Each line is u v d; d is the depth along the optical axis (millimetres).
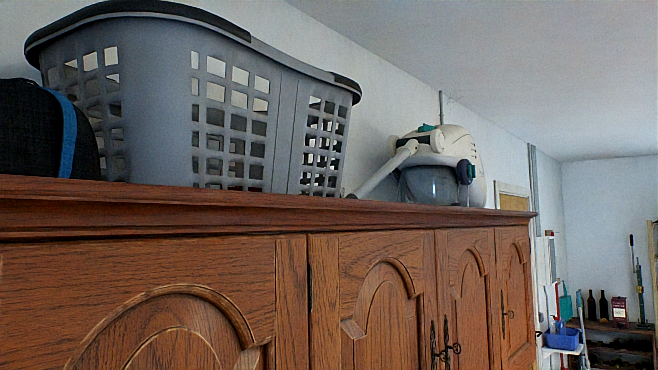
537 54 1852
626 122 3159
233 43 679
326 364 759
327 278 778
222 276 594
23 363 405
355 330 851
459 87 2278
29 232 418
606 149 4323
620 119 3062
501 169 3191
